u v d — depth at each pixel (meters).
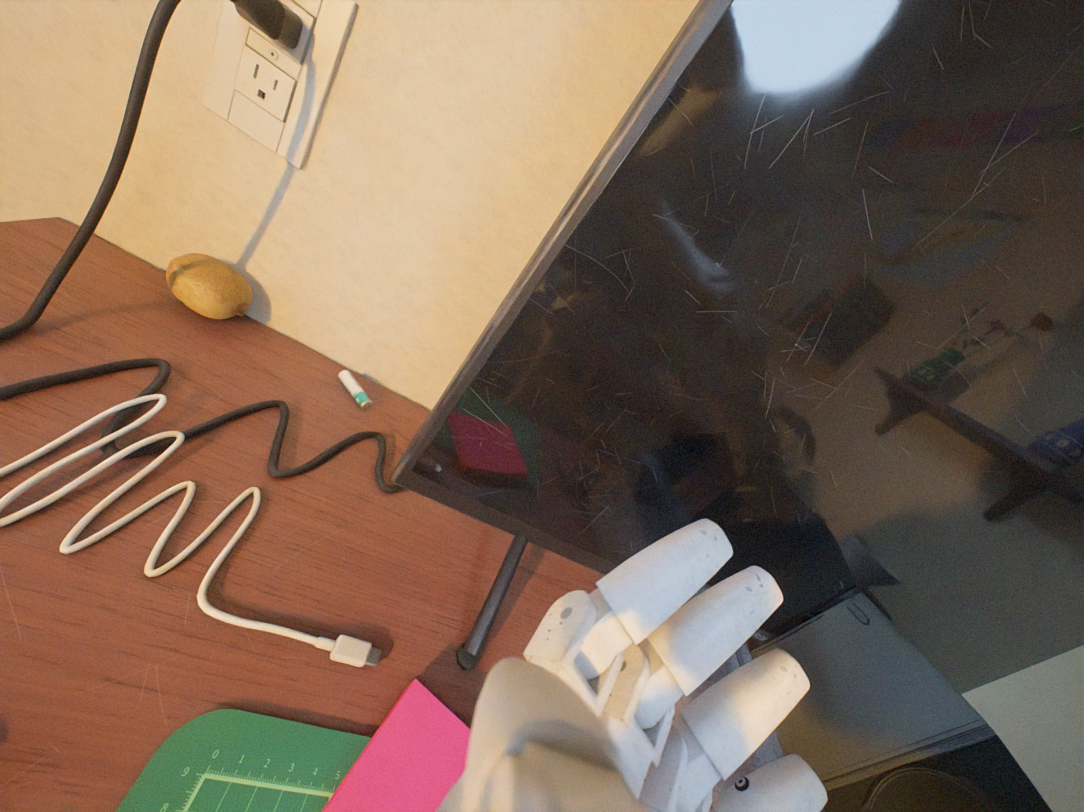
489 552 0.306
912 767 0.286
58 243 0.272
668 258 0.174
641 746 0.072
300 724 0.167
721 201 0.162
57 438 0.190
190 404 0.246
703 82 0.141
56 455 0.185
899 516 0.274
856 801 0.300
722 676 0.226
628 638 0.076
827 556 0.296
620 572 0.080
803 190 0.161
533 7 0.243
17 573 0.150
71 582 0.158
